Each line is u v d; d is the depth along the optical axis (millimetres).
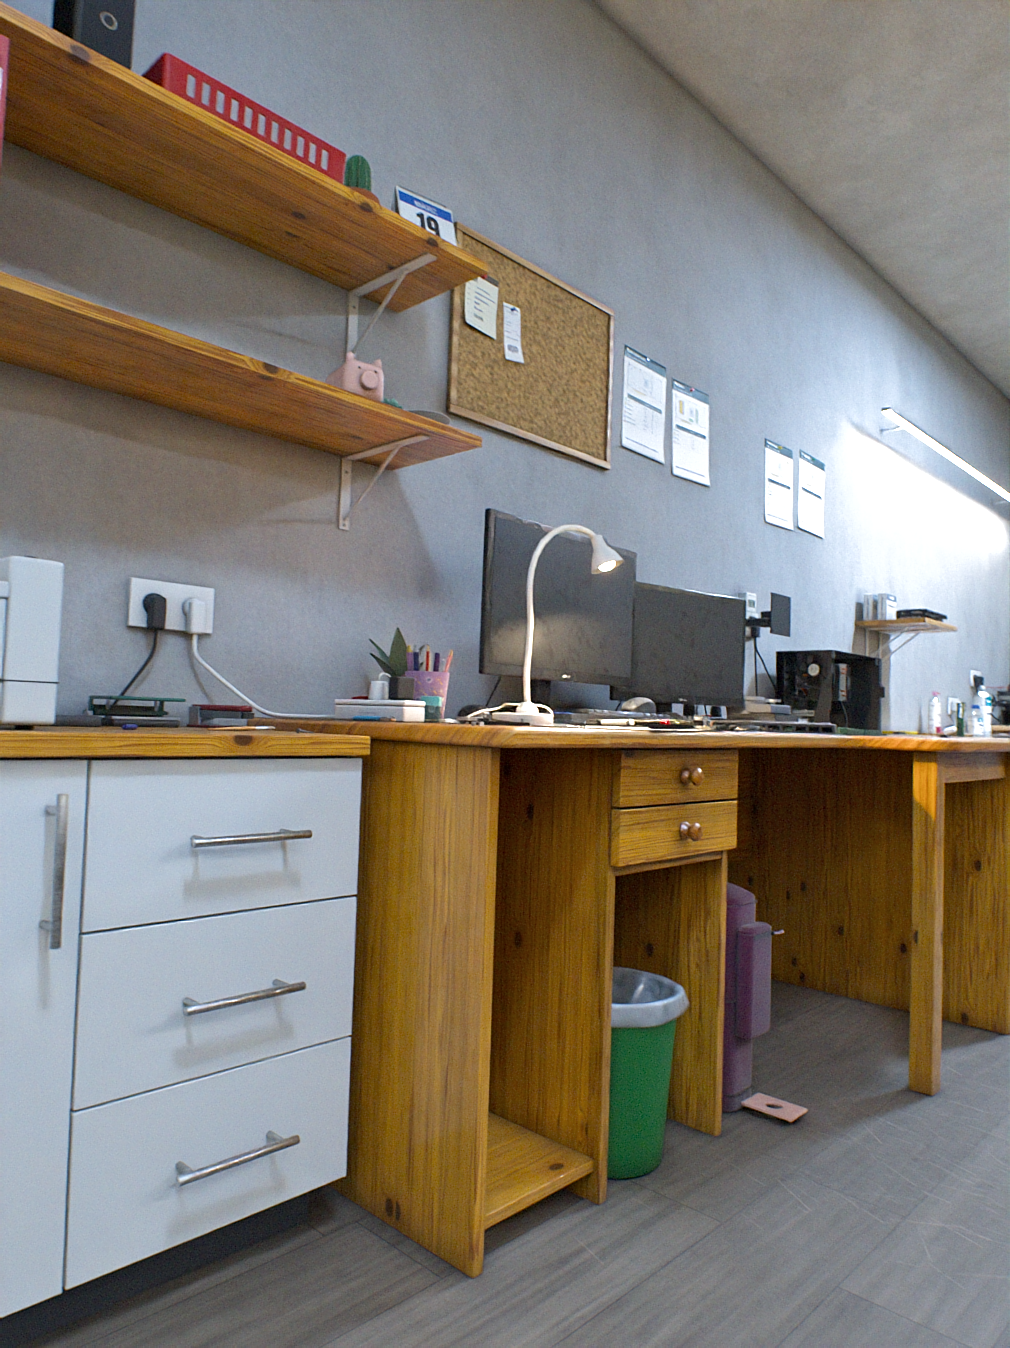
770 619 2634
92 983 1049
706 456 2892
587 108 2471
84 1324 1086
